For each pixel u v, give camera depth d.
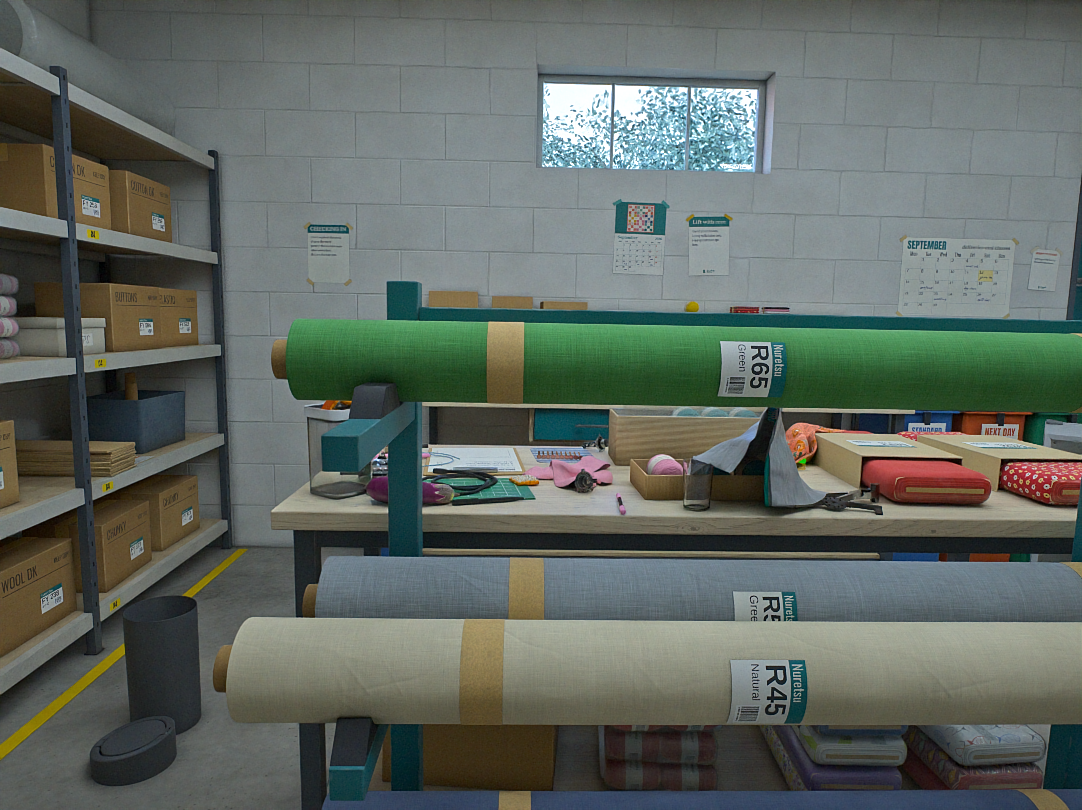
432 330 0.979
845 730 1.431
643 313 1.143
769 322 1.150
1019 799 1.130
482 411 3.760
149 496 3.198
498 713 0.839
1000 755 1.445
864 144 3.632
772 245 3.686
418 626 0.875
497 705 0.833
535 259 3.666
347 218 3.617
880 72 3.588
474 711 0.836
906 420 3.420
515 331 0.982
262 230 3.614
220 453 3.705
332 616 0.994
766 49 3.561
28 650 2.265
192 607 2.207
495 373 0.967
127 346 2.902
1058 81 3.615
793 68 3.575
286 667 0.829
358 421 0.847
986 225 3.700
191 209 3.592
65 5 3.276
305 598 1.038
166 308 3.278
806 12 3.542
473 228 3.638
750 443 1.388
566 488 1.463
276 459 3.766
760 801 1.118
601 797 1.122
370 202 3.609
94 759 1.877
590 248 3.666
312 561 1.301
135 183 2.947
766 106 3.711
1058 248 3.722
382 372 0.964
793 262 3.700
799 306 3.730
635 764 1.557
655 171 3.624
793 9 3.539
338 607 0.995
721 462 1.275
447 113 3.563
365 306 3.675
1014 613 1.021
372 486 1.301
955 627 0.898
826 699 0.842
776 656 0.852
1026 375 0.985
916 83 3.599
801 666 0.846
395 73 3.532
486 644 0.851
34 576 2.357
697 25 3.538
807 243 3.689
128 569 2.913
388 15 3.496
